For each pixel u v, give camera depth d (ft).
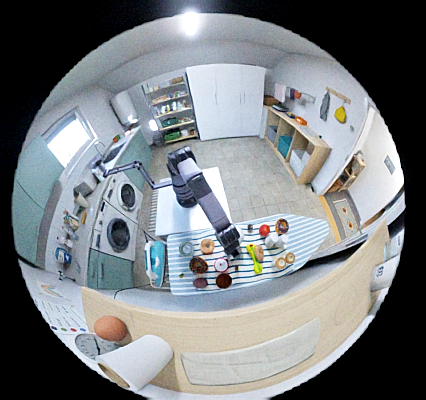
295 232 2.076
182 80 4.737
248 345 0.246
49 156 1.087
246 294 2.788
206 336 0.292
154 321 0.330
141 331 0.297
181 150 1.138
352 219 4.128
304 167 4.909
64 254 1.906
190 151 1.143
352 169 3.556
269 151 7.520
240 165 7.053
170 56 2.725
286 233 2.103
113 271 3.389
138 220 6.020
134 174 5.997
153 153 9.137
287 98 4.792
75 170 3.112
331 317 0.187
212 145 8.424
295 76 2.712
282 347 0.190
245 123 7.463
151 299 2.740
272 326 0.274
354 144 1.821
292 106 4.817
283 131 6.074
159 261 2.039
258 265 1.809
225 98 5.706
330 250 2.155
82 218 2.765
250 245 1.979
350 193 4.732
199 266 2.050
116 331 0.213
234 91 5.217
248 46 1.911
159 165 8.102
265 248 2.042
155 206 6.356
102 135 4.632
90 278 2.197
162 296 3.340
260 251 1.930
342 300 0.207
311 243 1.894
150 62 2.741
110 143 5.535
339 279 0.276
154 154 9.012
